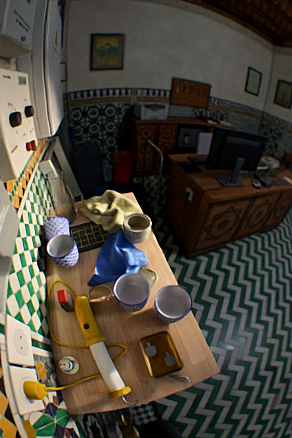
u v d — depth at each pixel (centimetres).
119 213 62.9
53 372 26.8
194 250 152.7
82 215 68.1
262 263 160.3
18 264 31.3
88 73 168.0
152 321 40.8
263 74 212.3
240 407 62.9
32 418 10.5
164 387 28.1
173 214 173.4
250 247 176.3
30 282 35.1
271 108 253.3
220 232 148.6
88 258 53.8
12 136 24.4
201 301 132.3
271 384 71.2
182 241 165.2
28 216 43.0
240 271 153.7
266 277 147.5
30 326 27.4
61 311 40.4
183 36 152.6
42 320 34.4
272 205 152.9
